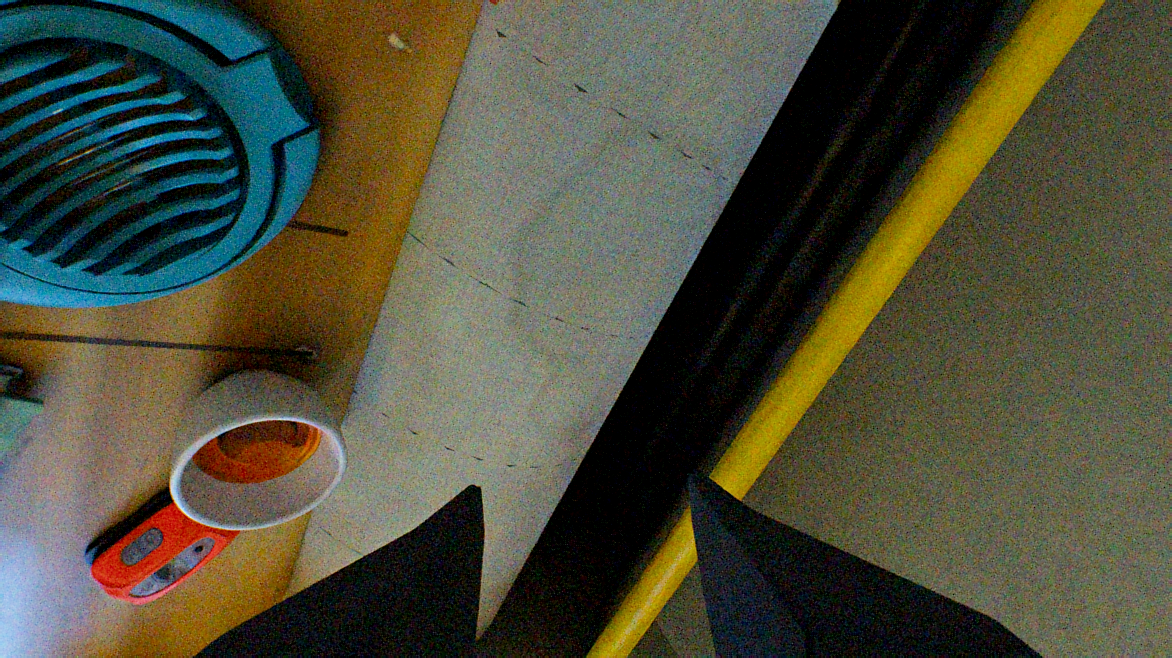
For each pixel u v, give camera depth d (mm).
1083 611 389
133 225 203
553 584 554
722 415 352
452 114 247
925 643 69
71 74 168
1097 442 391
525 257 265
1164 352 370
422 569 102
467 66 239
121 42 174
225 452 257
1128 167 390
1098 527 387
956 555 447
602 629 405
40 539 273
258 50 195
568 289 277
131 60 192
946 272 469
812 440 543
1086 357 399
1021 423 423
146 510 284
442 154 253
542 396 307
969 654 66
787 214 379
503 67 235
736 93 254
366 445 314
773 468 571
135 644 335
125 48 182
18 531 266
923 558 464
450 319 279
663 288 311
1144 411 375
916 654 67
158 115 190
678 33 230
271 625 83
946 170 237
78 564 289
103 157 197
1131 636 371
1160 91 381
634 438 470
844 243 300
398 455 313
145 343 244
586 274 275
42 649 308
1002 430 432
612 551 453
